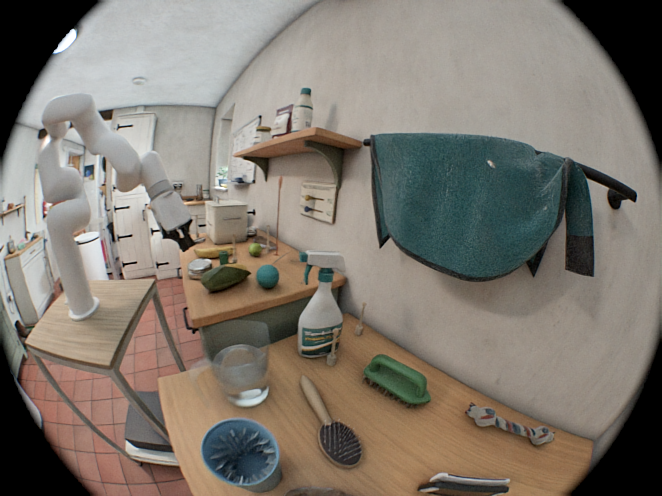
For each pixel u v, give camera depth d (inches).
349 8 16.92
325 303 16.96
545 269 9.88
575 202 5.96
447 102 13.41
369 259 23.23
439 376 16.41
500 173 8.58
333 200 25.62
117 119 45.10
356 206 23.59
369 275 23.52
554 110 6.52
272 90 35.71
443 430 10.69
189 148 82.81
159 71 35.18
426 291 18.30
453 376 16.27
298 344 18.44
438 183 12.29
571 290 8.04
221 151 80.08
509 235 8.70
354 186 23.36
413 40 13.22
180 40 24.40
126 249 67.39
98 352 8.58
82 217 10.98
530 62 6.10
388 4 12.81
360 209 23.21
